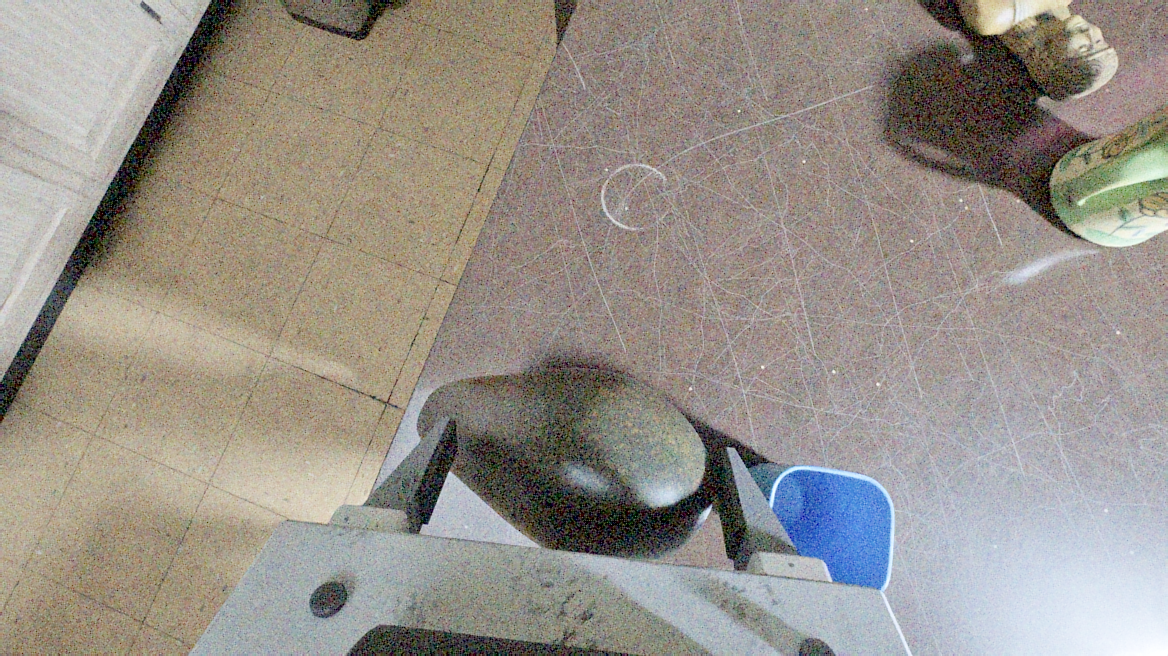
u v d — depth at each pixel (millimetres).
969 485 357
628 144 413
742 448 368
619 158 411
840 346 378
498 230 405
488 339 390
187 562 1107
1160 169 302
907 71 413
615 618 93
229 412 1160
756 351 380
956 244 387
